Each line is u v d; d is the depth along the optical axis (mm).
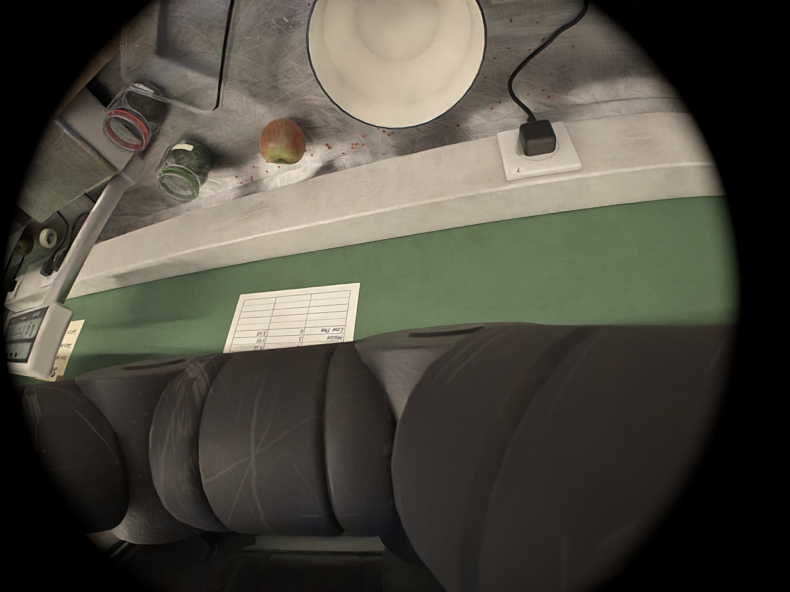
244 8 358
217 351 477
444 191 389
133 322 589
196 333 511
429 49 392
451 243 425
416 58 405
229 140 544
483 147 402
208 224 535
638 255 333
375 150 538
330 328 426
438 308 388
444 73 387
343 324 422
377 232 449
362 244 478
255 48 405
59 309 387
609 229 359
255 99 475
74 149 424
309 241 477
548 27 352
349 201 439
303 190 486
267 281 510
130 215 735
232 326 488
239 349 462
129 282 635
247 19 370
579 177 337
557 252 369
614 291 326
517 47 381
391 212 412
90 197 668
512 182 361
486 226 419
